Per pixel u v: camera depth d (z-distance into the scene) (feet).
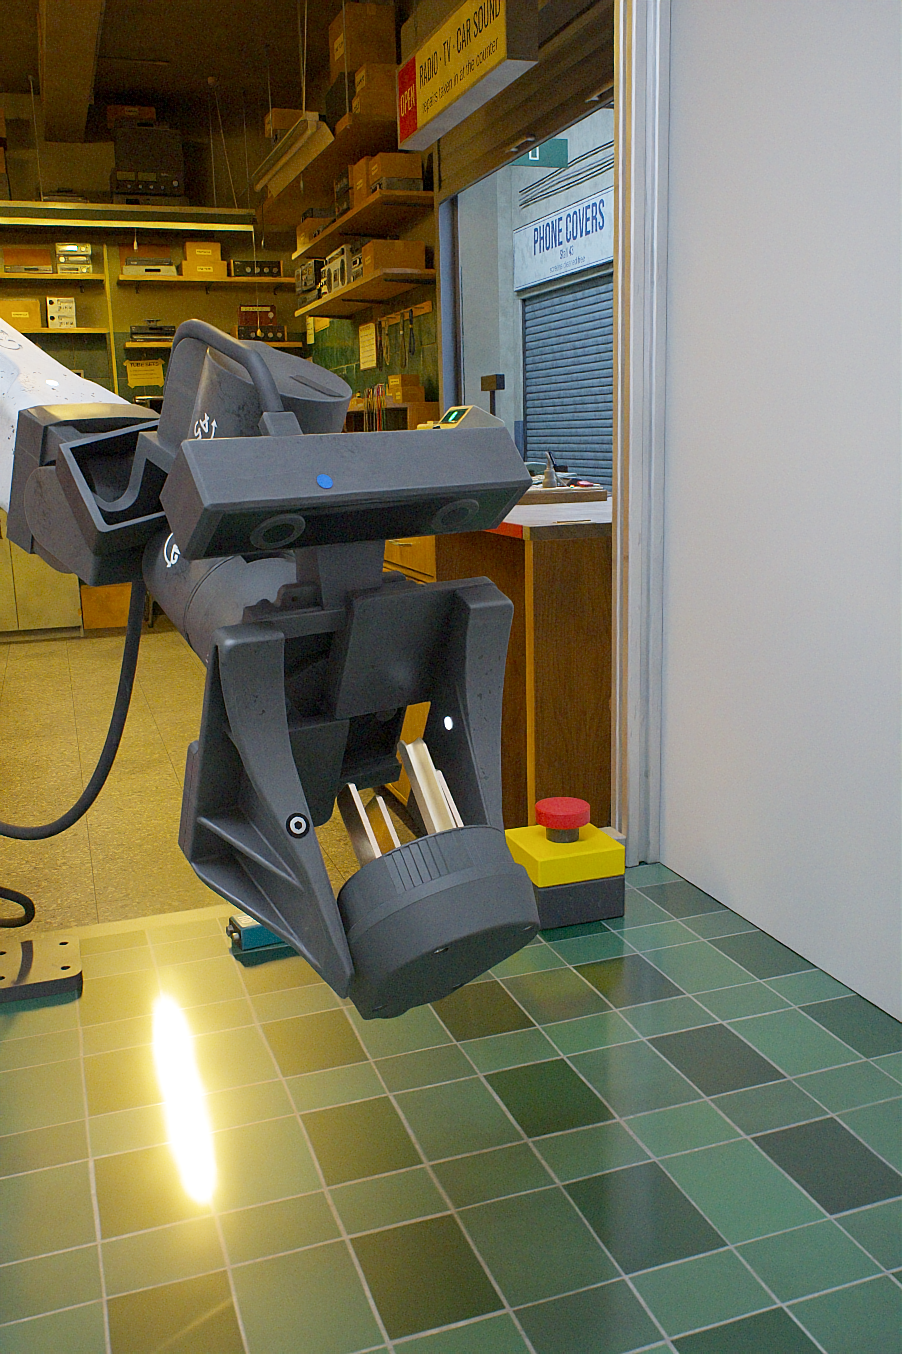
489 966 1.330
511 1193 1.774
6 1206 1.774
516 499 1.364
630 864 3.070
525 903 1.226
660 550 2.924
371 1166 1.849
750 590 2.590
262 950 2.636
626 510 2.892
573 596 7.469
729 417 2.604
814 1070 2.090
